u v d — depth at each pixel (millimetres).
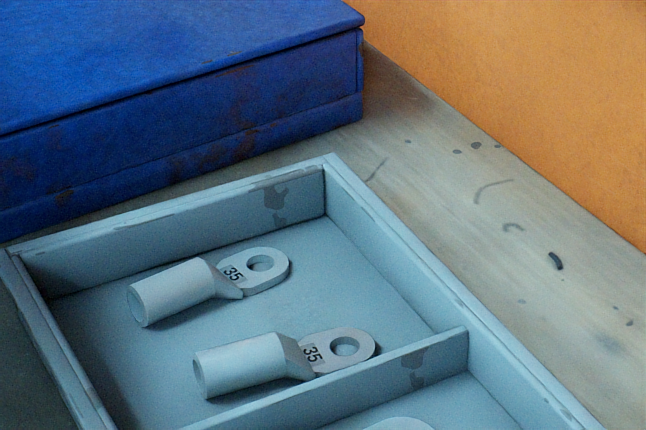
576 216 459
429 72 552
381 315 407
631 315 417
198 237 426
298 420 362
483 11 509
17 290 384
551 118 491
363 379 368
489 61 514
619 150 463
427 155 488
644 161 453
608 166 470
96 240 408
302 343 392
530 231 452
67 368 358
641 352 402
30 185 435
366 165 482
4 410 375
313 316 406
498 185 474
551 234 450
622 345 405
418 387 380
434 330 400
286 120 485
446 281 392
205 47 464
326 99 492
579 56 467
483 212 460
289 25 479
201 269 404
